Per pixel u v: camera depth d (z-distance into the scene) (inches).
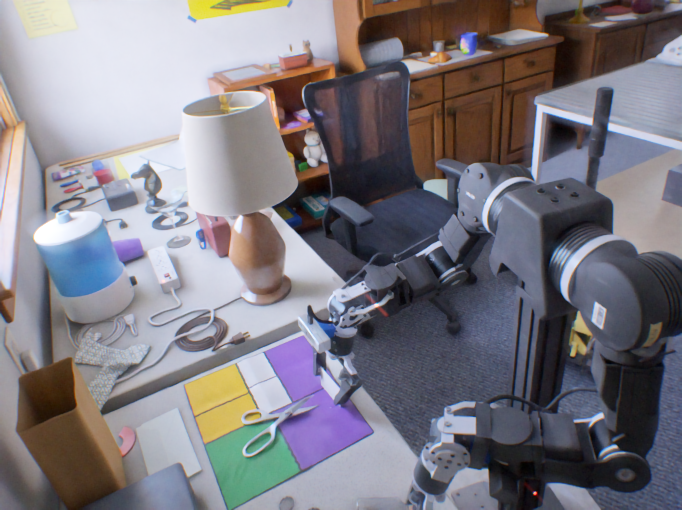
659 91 90.02
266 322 51.41
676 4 148.96
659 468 63.98
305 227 121.37
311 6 113.21
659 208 100.06
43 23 91.62
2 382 37.03
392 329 91.75
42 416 35.12
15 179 63.19
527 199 26.87
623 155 143.27
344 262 112.04
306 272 58.30
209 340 49.87
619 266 21.98
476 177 32.07
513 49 121.20
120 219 75.28
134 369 47.58
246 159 44.03
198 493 35.96
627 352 22.80
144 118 106.46
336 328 38.94
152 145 103.14
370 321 89.93
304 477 36.16
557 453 25.44
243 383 44.47
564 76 145.38
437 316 93.44
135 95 103.83
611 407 24.19
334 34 118.40
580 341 74.53
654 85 93.47
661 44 145.72
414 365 83.69
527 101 131.81
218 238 61.60
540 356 31.05
